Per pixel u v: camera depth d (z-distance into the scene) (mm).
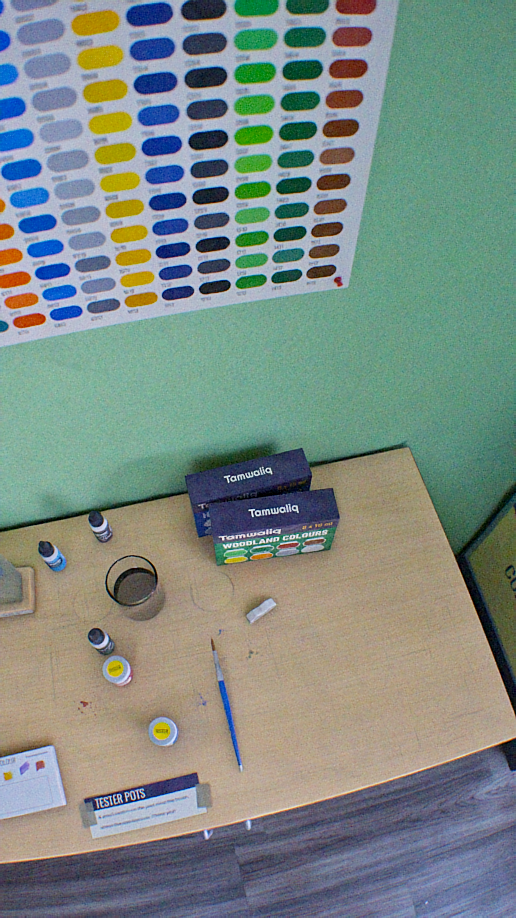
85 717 741
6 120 378
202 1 339
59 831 667
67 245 490
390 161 494
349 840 1433
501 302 707
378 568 852
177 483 902
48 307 544
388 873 1387
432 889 1361
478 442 1040
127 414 724
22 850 652
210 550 862
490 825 1442
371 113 446
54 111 383
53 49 342
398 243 585
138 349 630
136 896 1349
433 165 507
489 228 591
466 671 777
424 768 715
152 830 673
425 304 679
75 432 728
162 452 817
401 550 866
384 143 476
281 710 752
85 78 368
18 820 671
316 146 464
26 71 350
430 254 608
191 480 792
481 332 752
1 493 803
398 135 472
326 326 673
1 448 716
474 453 1077
